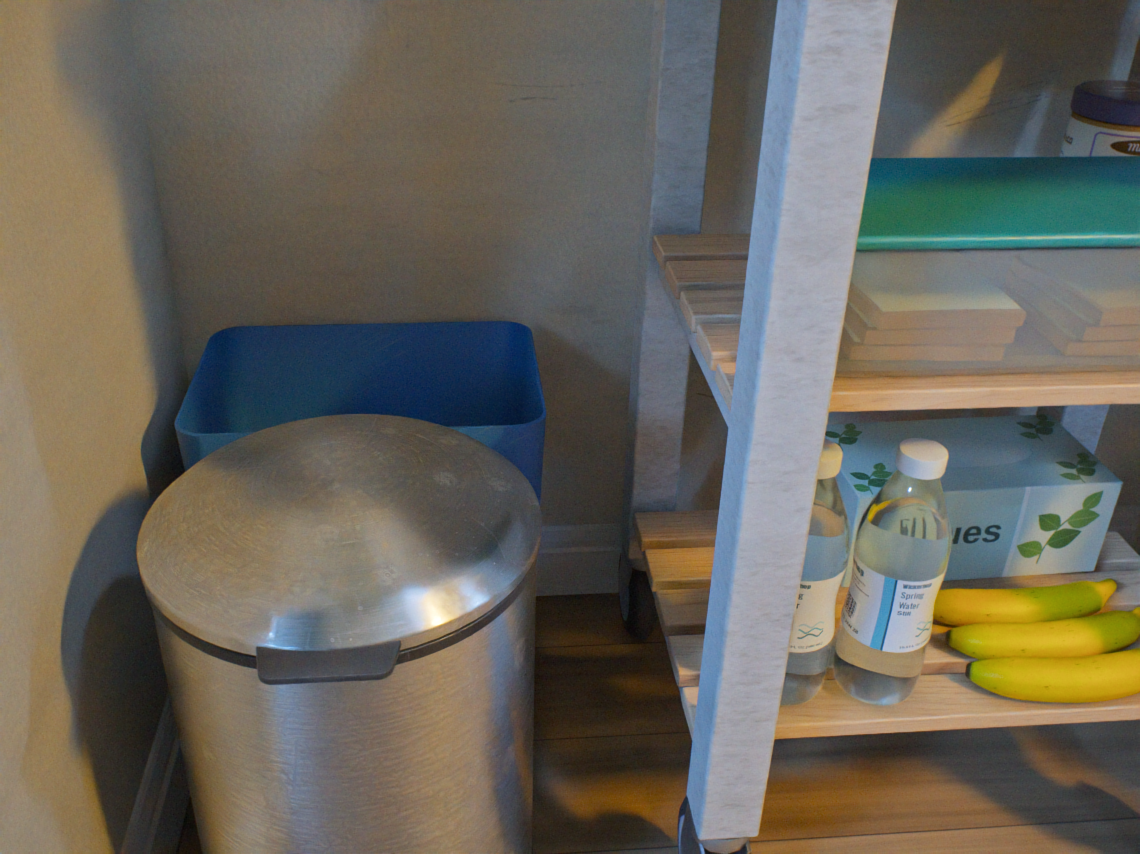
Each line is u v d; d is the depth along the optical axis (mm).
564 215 1000
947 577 934
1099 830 936
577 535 1171
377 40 910
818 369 589
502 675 673
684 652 853
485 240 1005
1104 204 669
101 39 811
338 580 606
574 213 1000
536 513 697
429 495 666
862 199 544
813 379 592
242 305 1016
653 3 915
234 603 599
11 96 639
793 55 511
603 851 908
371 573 612
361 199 976
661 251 853
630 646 1129
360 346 1023
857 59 509
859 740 1021
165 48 899
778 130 537
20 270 645
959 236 617
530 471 882
